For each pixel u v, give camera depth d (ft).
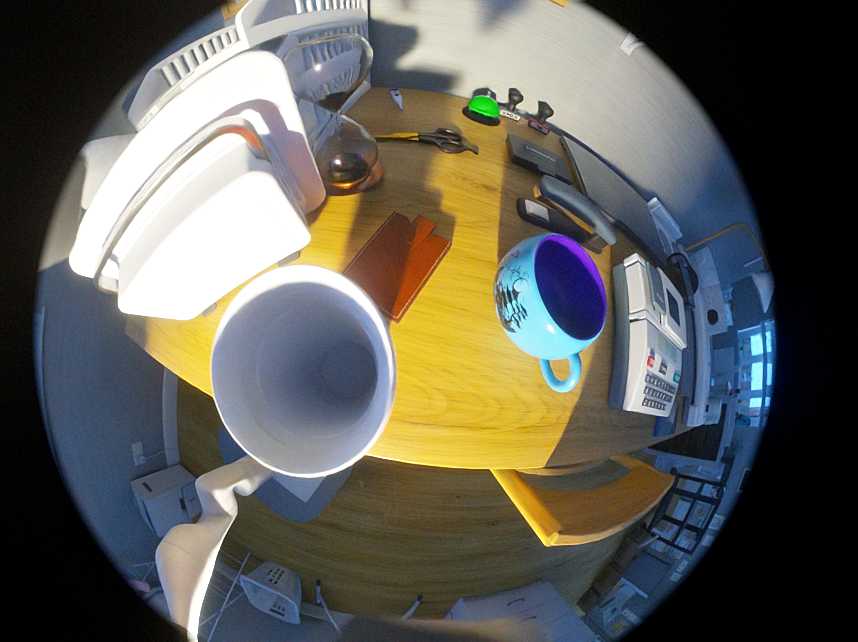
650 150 0.438
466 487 2.727
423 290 0.617
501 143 0.768
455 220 0.661
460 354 0.593
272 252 0.528
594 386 0.595
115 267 0.188
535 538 2.519
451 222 0.659
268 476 1.424
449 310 0.611
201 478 0.799
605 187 0.706
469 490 2.719
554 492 0.620
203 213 0.249
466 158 0.724
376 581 2.286
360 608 2.037
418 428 0.558
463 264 0.636
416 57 0.611
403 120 0.763
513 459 0.550
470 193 0.687
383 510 2.618
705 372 0.431
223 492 0.825
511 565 2.387
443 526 2.593
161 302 0.343
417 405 0.567
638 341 0.477
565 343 0.411
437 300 0.614
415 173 0.691
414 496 2.681
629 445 0.558
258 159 0.261
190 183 0.229
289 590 1.589
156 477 1.468
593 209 0.511
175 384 2.625
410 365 0.583
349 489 2.656
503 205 0.687
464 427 0.562
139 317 0.547
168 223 0.222
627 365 0.519
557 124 0.817
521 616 1.166
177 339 0.552
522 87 0.648
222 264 0.427
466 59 0.563
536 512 0.439
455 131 0.762
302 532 2.438
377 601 2.133
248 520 2.364
